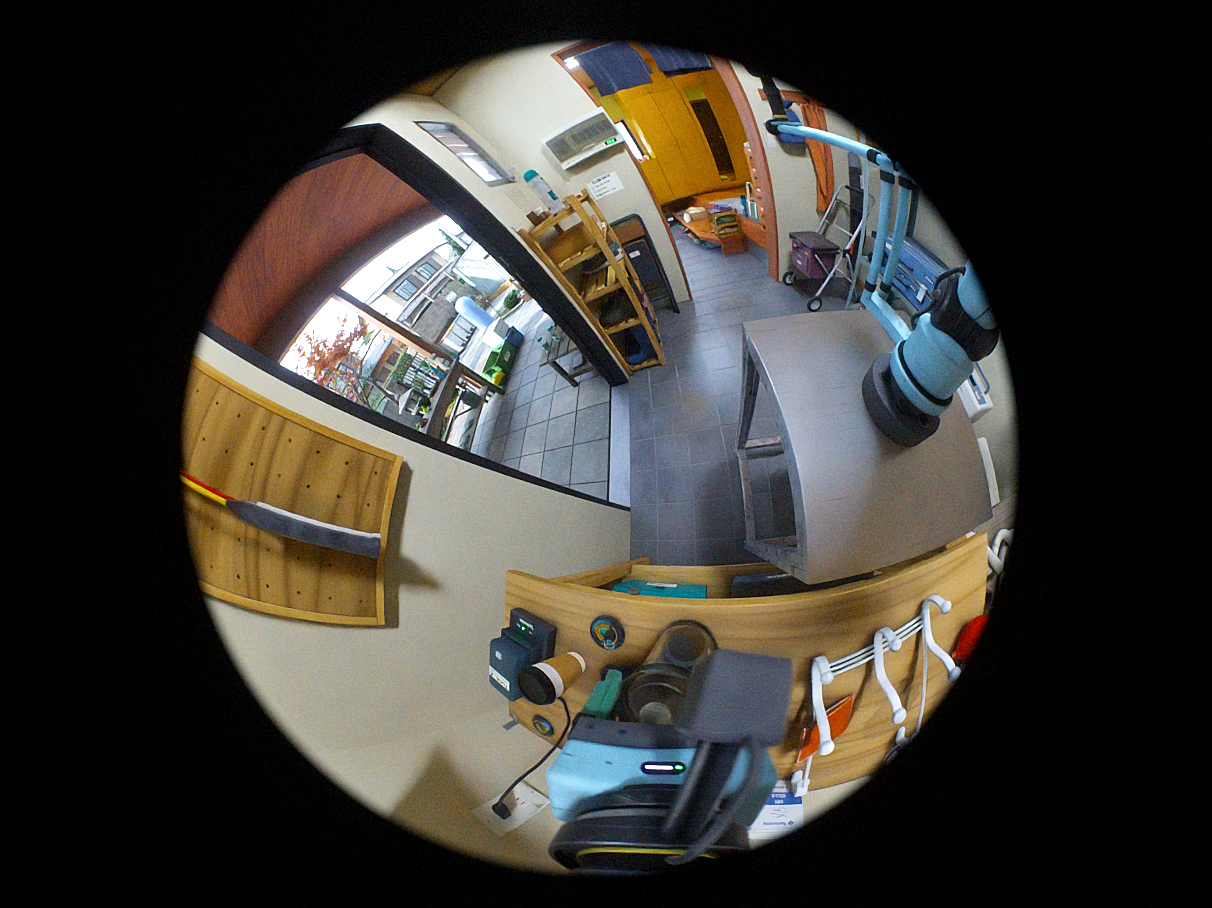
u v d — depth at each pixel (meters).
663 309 1.605
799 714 0.084
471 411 2.308
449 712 0.201
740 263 1.337
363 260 0.864
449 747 0.123
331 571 0.141
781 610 0.172
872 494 0.158
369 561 0.202
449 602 0.321
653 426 1.310
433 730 0.146
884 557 0.121
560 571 0.636
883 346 0.163
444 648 0.272
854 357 0.205
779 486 0.841
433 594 0.299
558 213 0.536
